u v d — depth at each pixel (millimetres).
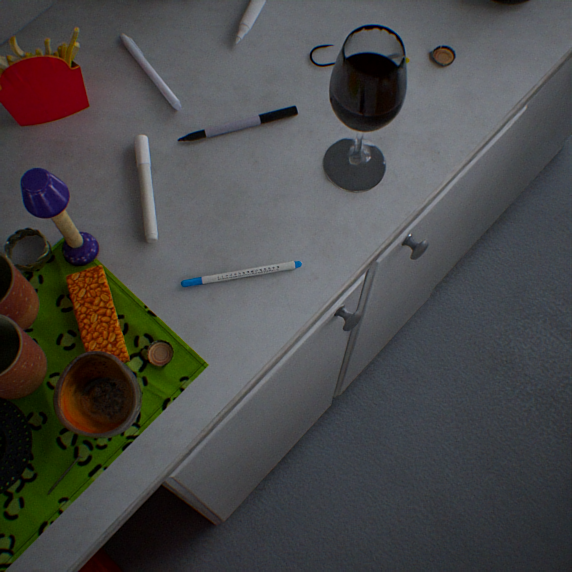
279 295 879
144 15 1017
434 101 975
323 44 1004
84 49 996
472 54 1002
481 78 989
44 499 794
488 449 1723
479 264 1884
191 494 1023
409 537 1653
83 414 807
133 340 856
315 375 1156
